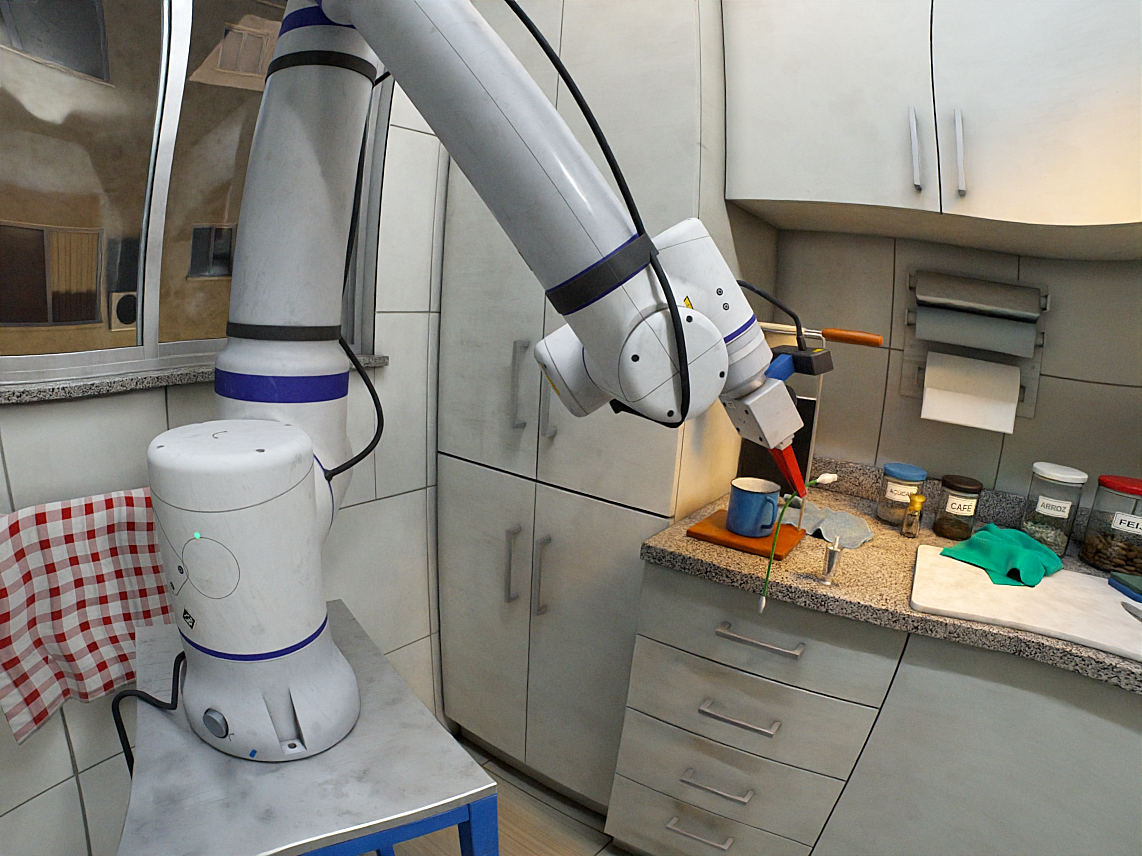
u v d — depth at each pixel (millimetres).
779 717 814
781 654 774
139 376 782
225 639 402
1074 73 597
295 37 483
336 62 501
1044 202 636
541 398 1148
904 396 1118
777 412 671
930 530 969
